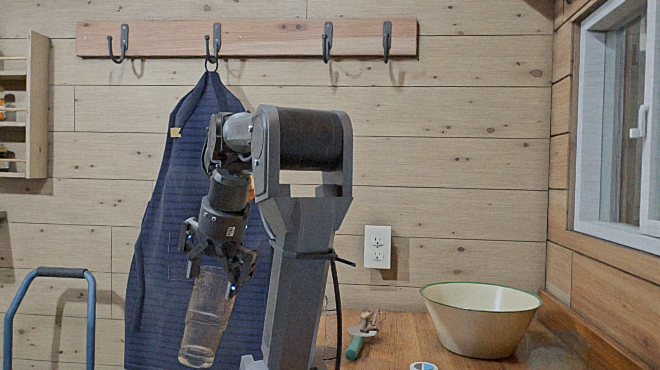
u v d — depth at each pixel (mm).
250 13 1375
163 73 1406
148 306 1355
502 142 1307
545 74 1291
